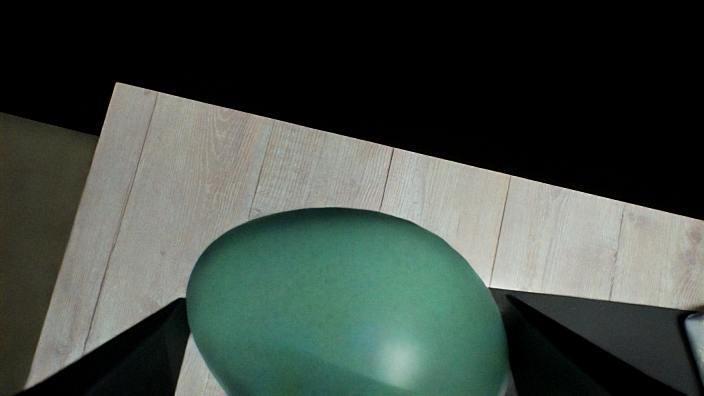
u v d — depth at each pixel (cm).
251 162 41.3
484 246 41.5
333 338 9.6
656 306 41.7
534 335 10.5
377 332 9.6
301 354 9.7
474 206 41.8
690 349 41.1
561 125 42.9
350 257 10.3
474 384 10.1
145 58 52.3
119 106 41.2
